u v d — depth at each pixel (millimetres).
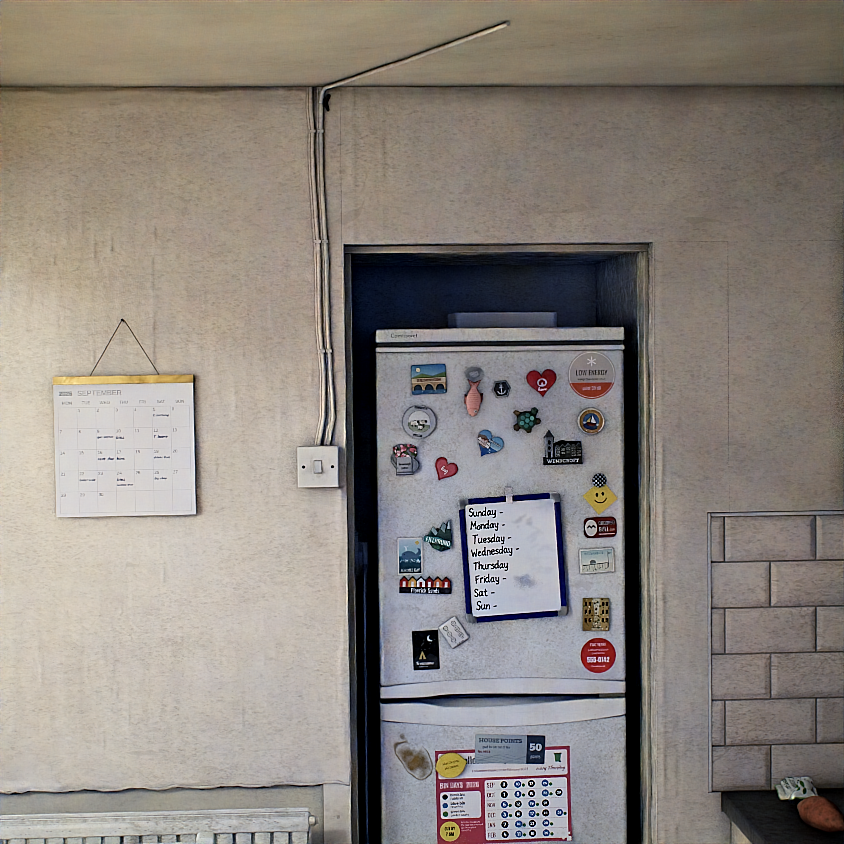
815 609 3367
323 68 3067
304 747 3310
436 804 3411
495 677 3409
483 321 3568
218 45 2837
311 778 3311
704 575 3343
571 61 3024
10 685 3271
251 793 3317
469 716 3407
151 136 3246
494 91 3283
